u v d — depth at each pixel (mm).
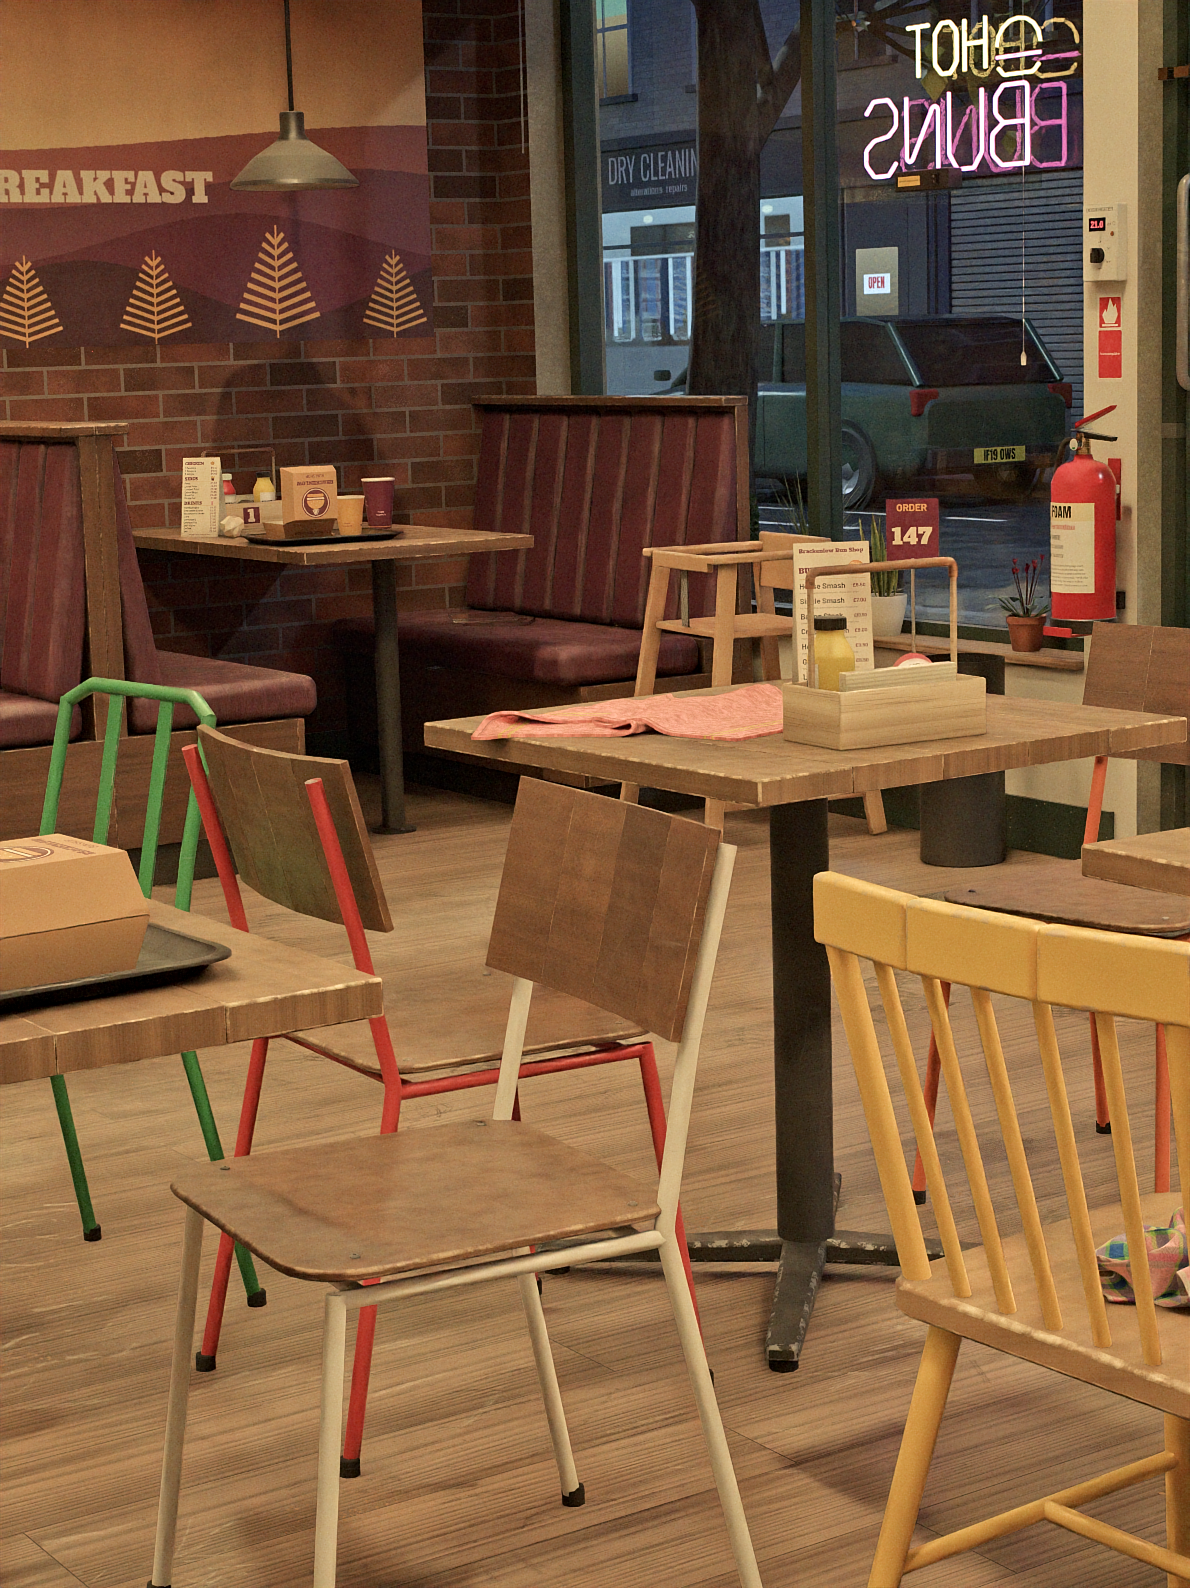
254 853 3334
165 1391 3440
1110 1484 2609
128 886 2252
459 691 7757
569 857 2844
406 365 8293
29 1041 2090
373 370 8233
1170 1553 2449
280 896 3305
